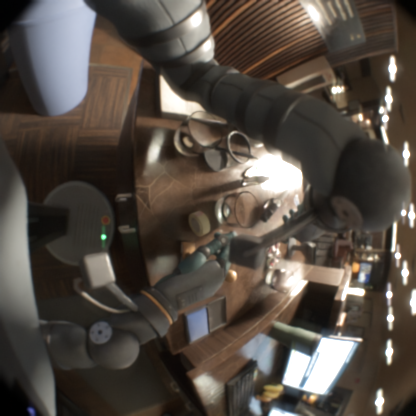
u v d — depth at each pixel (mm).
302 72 1141
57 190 538
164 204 335
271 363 459
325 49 805
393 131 2519
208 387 253
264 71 1310
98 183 848
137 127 296
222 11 579
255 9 553
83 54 387
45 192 613
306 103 83
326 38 659
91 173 816
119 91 891
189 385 590
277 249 599
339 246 4198
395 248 3397
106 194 883
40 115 525
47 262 590
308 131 80
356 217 68
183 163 368
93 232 657
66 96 535
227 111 139
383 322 2508
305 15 496
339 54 802
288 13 524
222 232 435
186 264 199
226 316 422
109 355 86
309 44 806
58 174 669
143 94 299
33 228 237
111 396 556
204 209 401
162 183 334
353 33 467
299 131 85
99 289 794
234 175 475
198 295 193
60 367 55
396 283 2548
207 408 239
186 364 473
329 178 79
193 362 287
